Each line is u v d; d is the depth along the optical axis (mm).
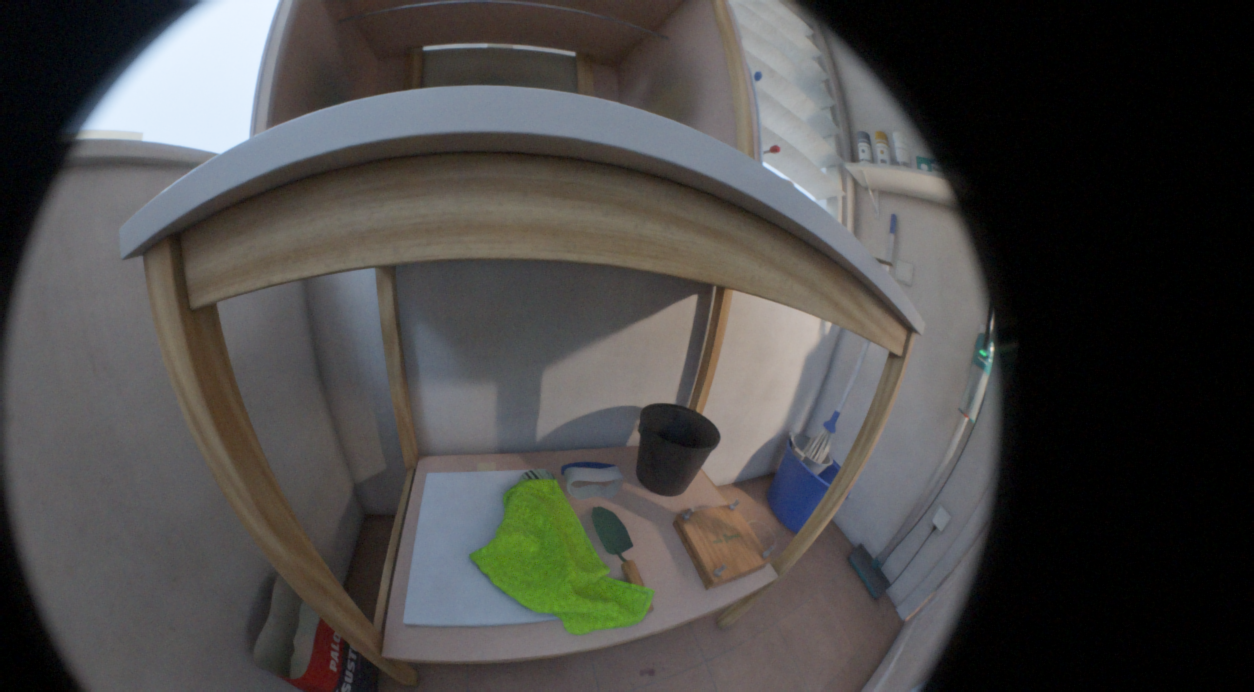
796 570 608
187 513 247
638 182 102
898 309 106
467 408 775
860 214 409
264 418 459
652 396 796
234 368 372
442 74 310
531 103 70
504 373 734
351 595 675
